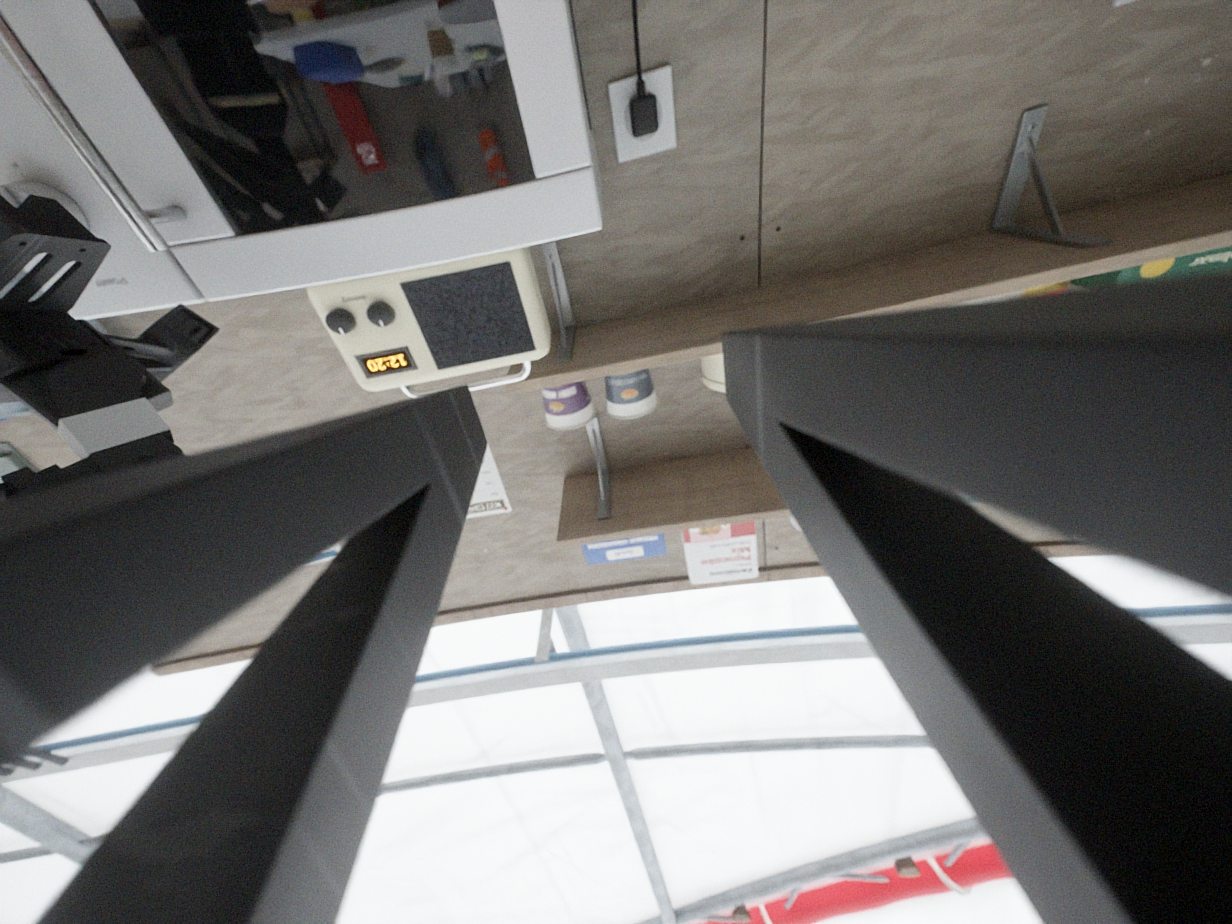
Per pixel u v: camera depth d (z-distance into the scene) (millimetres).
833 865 2766
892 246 780
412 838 2794
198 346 362
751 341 56
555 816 2698
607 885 3110
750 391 60
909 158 722
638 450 983
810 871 2821
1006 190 740
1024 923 2582
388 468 50
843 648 1368
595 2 637
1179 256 662
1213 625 1270
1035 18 654
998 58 671
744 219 756
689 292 812
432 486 58
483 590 1213
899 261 757
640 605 1836
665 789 2538
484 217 394
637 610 1851
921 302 626
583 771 2462
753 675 2045
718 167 722
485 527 1101
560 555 1148
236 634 1285
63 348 300
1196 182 741
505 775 2341
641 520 852
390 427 52
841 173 728
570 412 775
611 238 769
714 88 677
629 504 897
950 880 2694
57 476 272
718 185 733
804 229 765
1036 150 722
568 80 350
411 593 52
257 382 912
